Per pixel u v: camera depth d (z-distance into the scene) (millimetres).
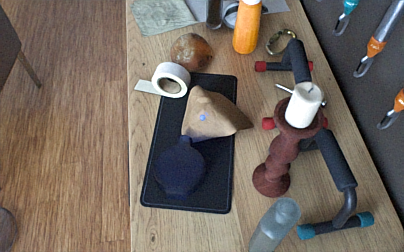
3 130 1786
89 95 1918
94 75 1999
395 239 625
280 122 488
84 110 1861
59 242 1476
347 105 825
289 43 731
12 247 1463
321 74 844
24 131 1784
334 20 844
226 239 623
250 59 870
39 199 1581
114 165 1680
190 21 936
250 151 724
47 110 1859
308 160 713
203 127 700
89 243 1475
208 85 818
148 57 871
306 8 999
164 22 938
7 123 1810
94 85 1958
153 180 682
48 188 1611
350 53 787
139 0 980
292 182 685
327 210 654
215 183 679
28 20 2257
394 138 662
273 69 835
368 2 698
